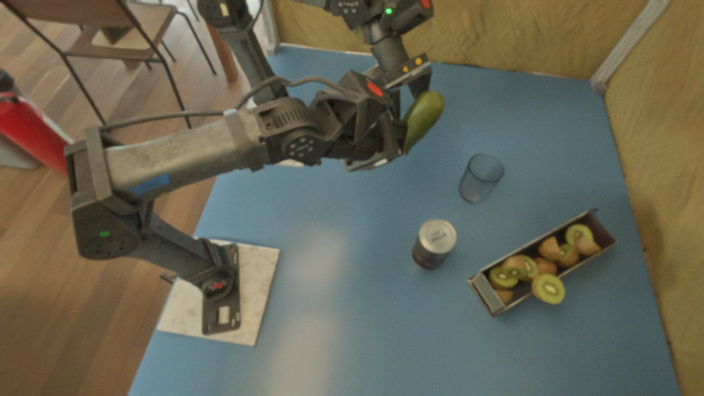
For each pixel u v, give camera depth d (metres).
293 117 0.427
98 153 0.375
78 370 1.364
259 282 0.776
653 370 0.717
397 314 0.762
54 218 1.676
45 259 1.577
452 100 1.073
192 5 2.500
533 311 0.770
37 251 1.595
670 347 0.816
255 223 0.862
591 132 1.020
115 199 0.362
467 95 1.085
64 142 1.663
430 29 1.064
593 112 1.058
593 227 0.812
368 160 0.575
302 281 0.794
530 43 1.052
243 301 0.756
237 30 0.683
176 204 1.723
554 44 1.049
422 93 0.680
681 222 0.758
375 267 0.813
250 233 0.849
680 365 0.712
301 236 0.848
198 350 0.721
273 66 1.134
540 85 1.111
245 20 0.691
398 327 0.749
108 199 0.357
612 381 0.706
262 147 0.421
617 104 1.020
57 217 1.679
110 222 0.388
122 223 0.398
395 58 0.644
